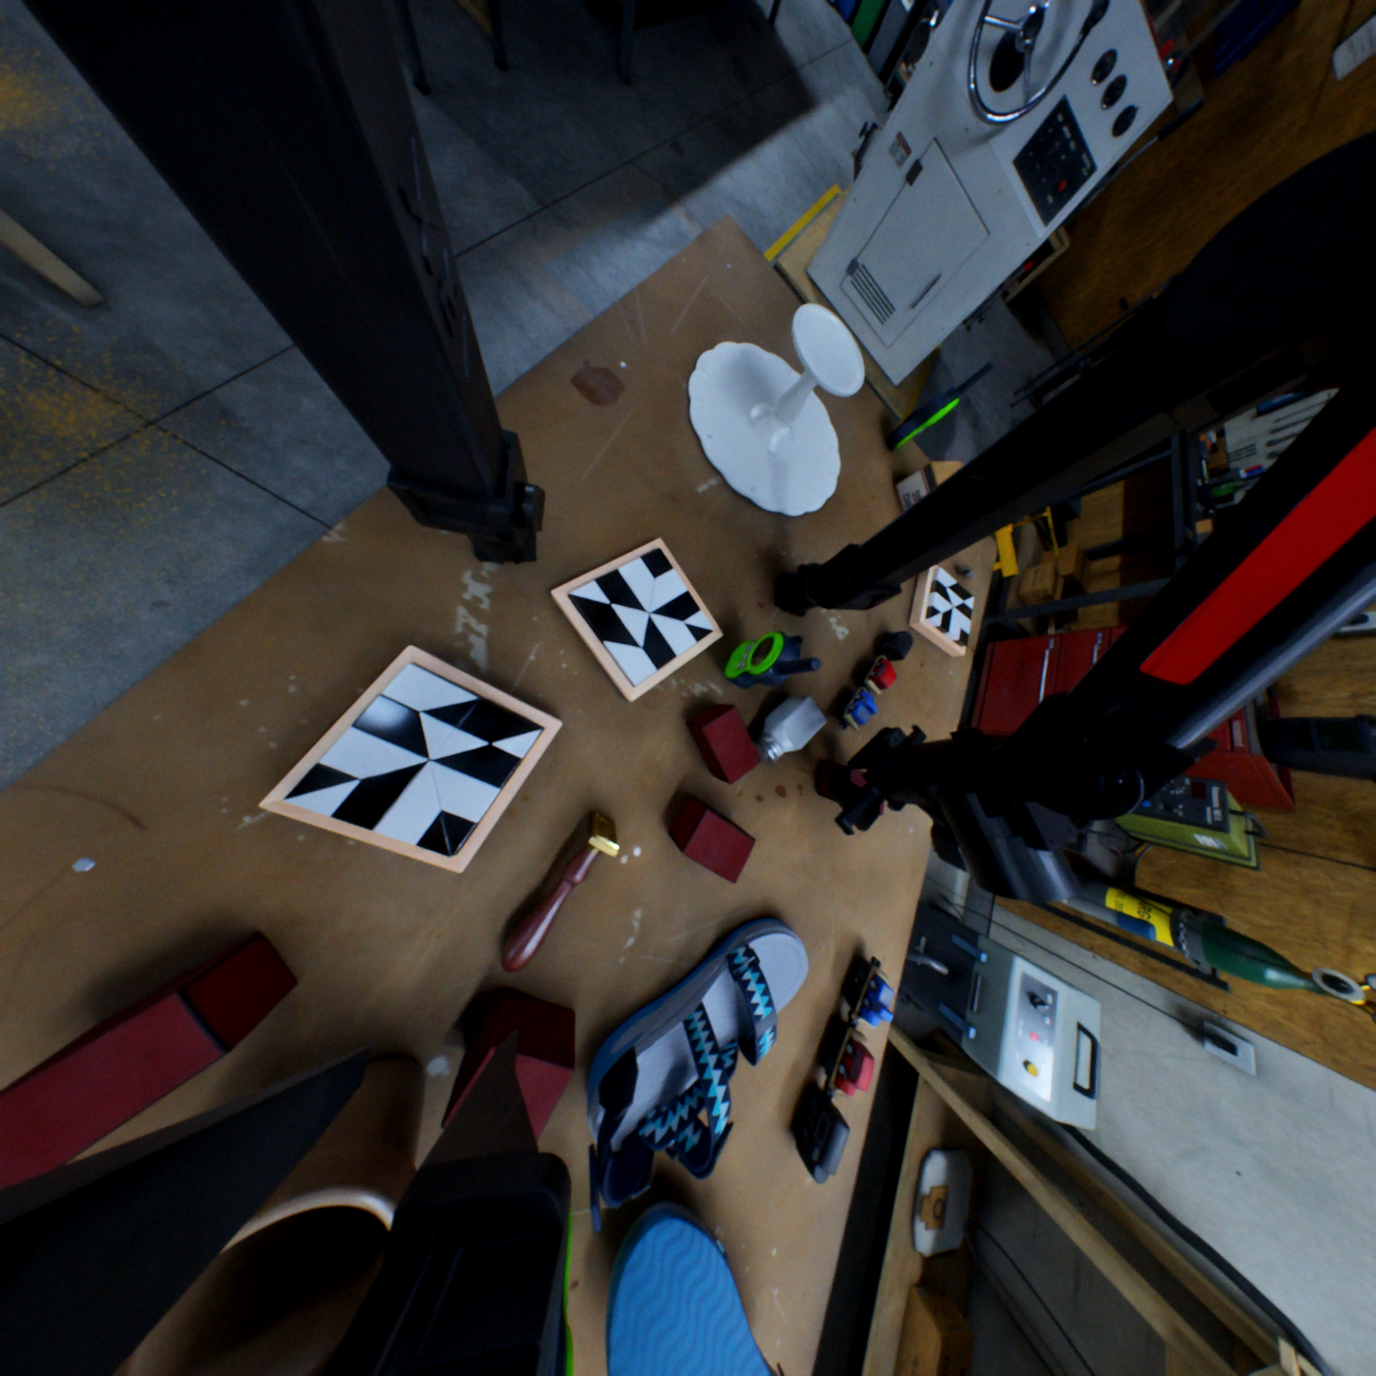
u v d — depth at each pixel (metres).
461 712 0.261
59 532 0.674
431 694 0.254
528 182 1.218
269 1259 0.184
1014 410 2.922
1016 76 1.036
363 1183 0.168
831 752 0.462
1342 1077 0.900
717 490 0.437
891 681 0.463
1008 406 2.876
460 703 0.261
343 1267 0.186
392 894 0.253
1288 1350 0.698
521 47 1.279
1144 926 1.012
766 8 2.055
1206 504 1.470
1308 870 1.089
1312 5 1.976
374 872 0.251
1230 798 1.045
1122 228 2.815
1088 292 3.153
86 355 0.720
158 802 0.212
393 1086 0.220
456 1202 0.053
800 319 0.363
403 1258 0.050
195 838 0.217
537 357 1.147
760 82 1.925
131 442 0.731
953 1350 0.978
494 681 0.300
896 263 1.436
